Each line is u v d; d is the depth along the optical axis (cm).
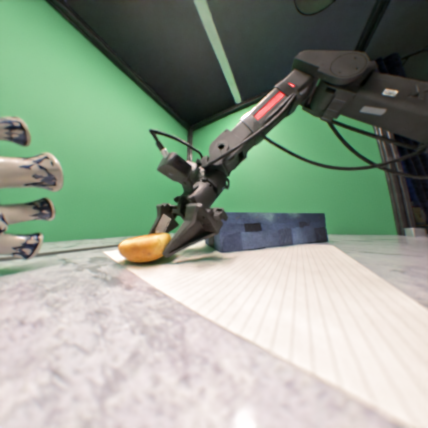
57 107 34.3
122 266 15.4
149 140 63.9
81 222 38.4
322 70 18.9
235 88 64.1
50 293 8.6
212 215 17.9
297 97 21.3
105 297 8.6
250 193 67.1
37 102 30.8
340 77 17.8
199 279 12.1
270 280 11.4
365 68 16.6
